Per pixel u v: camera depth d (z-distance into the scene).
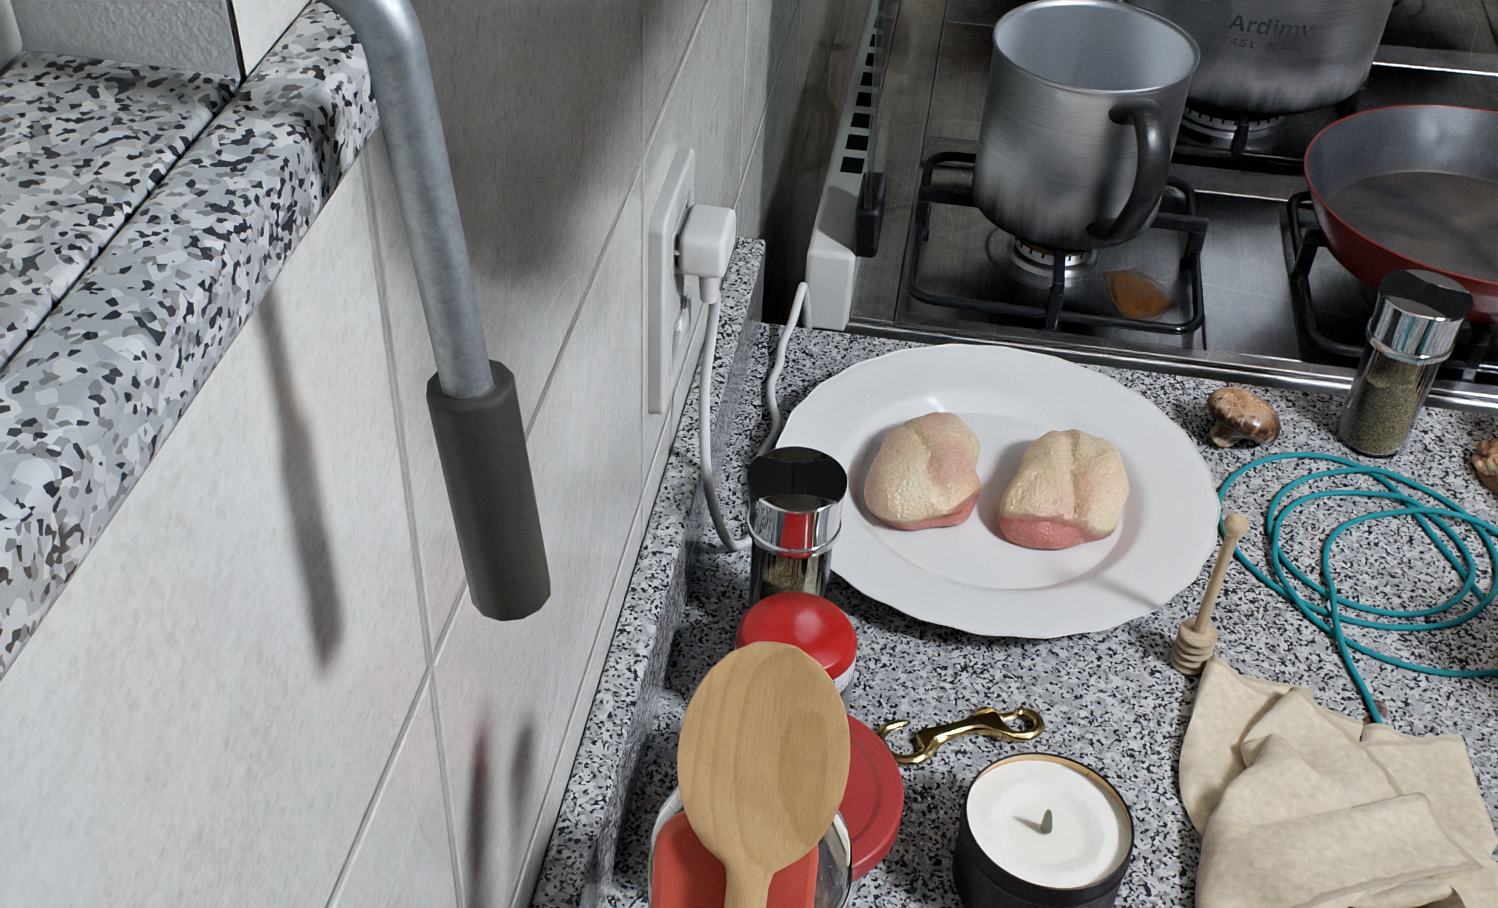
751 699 0.491
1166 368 1.144
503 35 0.468
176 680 0.310
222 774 0.339
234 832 0.350
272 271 0.280
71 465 0.223
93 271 0.253
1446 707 0.880
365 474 0.401
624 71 0.644
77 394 0.230
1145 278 1.220
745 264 1.054
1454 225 1.197
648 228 0.748
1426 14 1.564
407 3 0.273
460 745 0.535
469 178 0.454
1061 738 0.855
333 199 0.355
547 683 0.663
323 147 0.296
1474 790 0.827
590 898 0.722
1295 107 1.304
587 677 0.754
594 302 0.649
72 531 0.225
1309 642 0.913
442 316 0.309
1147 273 1.225
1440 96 1.435
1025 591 0.913
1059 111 1.096
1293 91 1.294
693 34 0.797
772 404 1.046
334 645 0.397
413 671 0.468
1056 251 1.166
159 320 0.245
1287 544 0.972
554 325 0.584
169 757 0.312
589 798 0.732
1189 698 0.879
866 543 0.935
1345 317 1.189
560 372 0.605
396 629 0.445
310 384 0.356
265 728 0.359
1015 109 1.119
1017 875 0.739
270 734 0.363
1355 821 0.784
